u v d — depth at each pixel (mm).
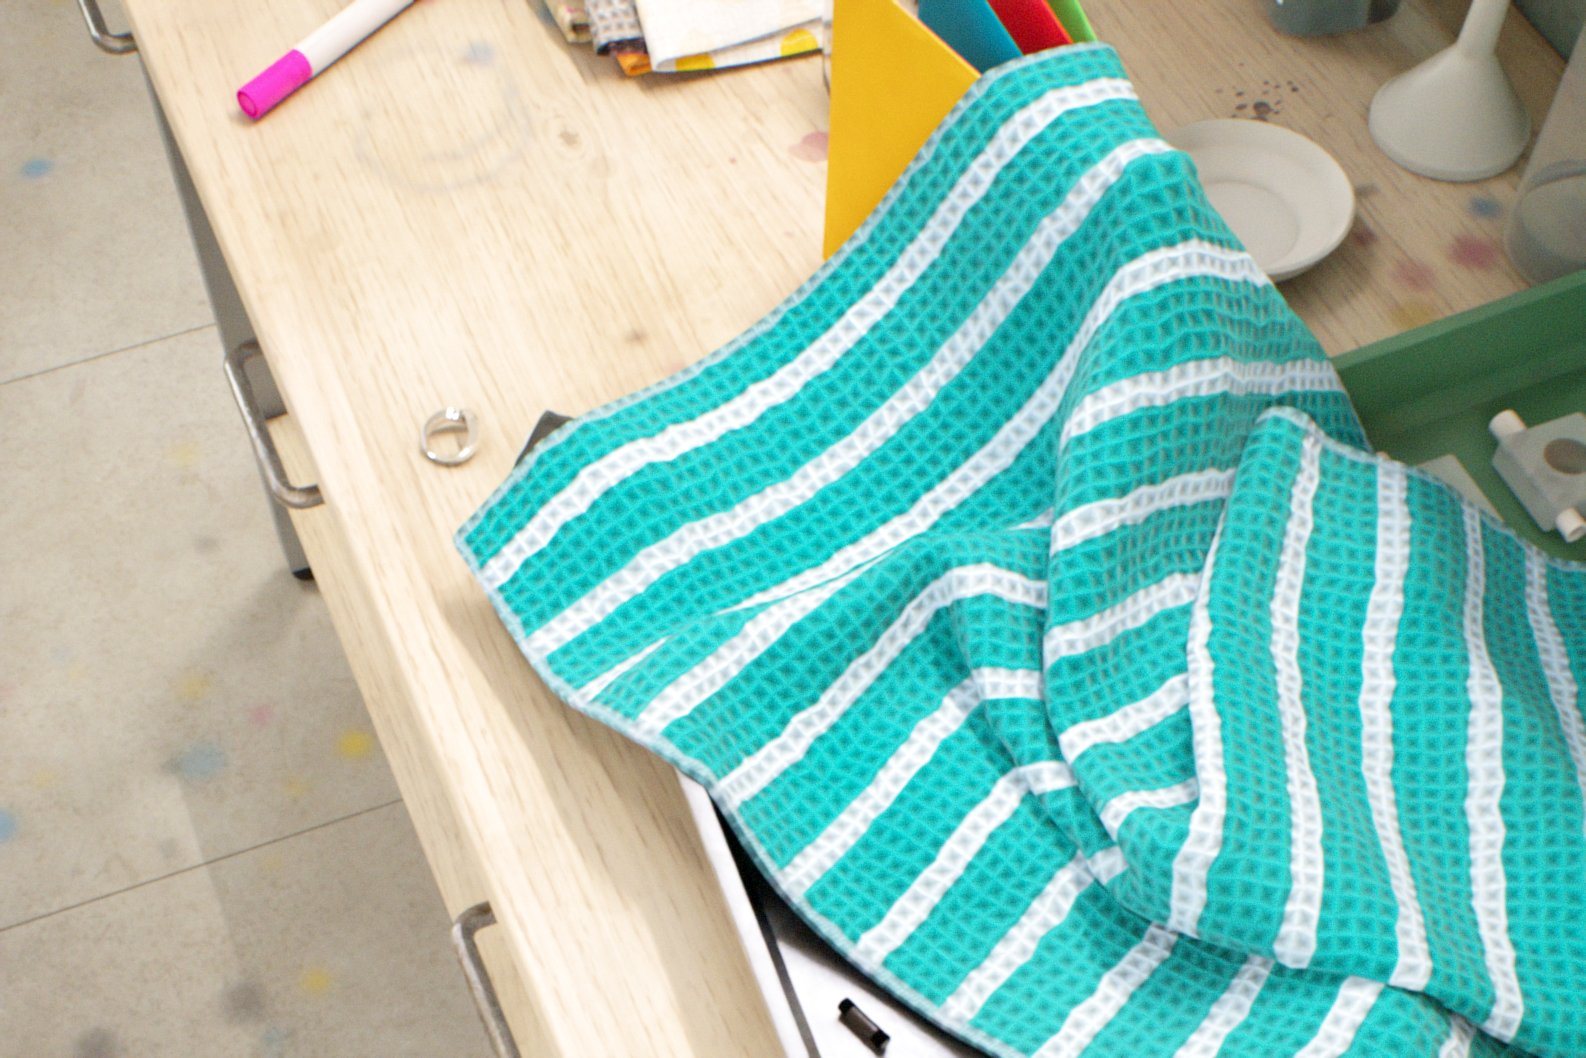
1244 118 839
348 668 1783
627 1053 641
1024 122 650
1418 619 666
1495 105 808
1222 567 660
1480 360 753
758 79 854
